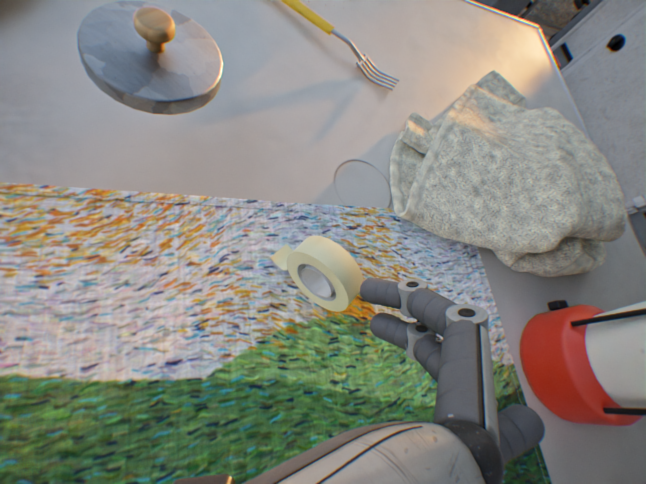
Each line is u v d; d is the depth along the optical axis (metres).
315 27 0.400
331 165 0.332
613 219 0.354
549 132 0.383
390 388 0.270
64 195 0.235
